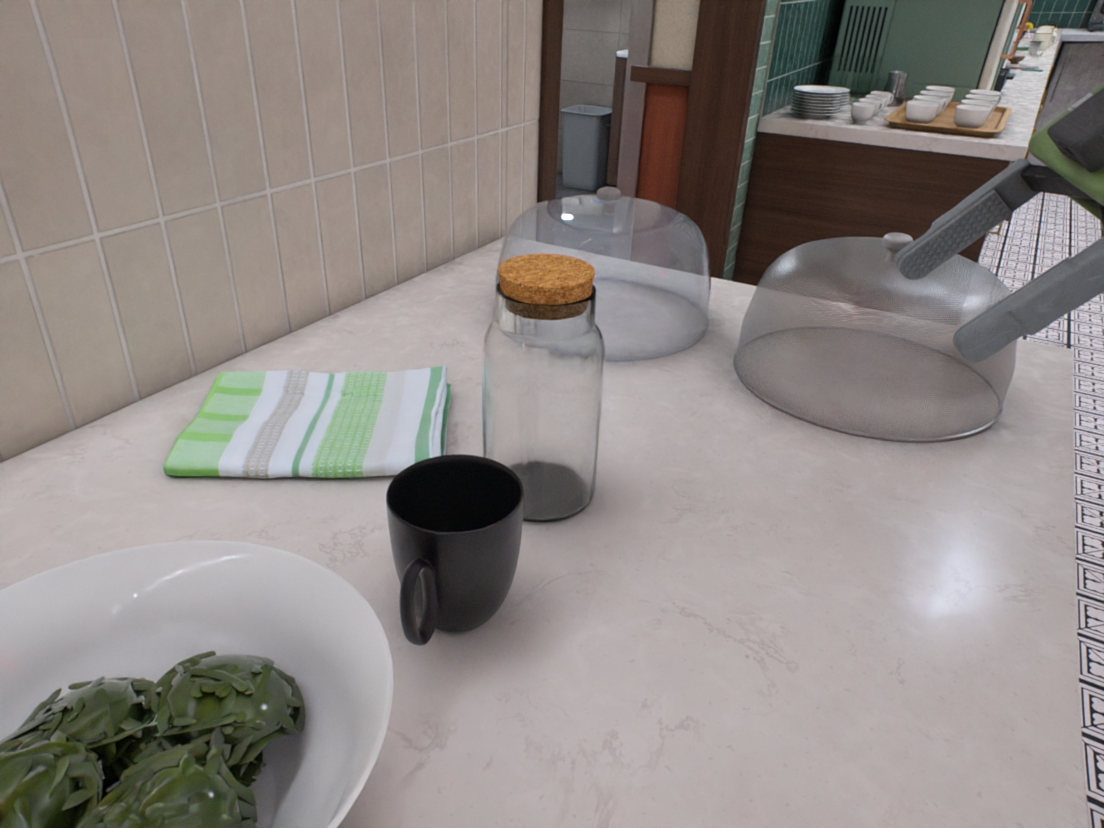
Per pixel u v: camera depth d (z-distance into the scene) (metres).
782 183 2.423
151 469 0.686
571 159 5.104
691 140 2.320
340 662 0.427
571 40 5.097
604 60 5.044
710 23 2.167
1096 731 1.584
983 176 2.161
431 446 0.682
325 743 0.413
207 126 0.777
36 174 0.654
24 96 0.632
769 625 0.548
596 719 0.475
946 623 0.556
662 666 0.512
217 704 0.394
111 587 0.449
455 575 0.486
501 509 0.544
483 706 0.480
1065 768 0.461
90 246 0.708
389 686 0.372
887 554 0.619
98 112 0.683
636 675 0.505
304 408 0.762
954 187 2.205
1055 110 5.797
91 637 0.445
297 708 0.424
